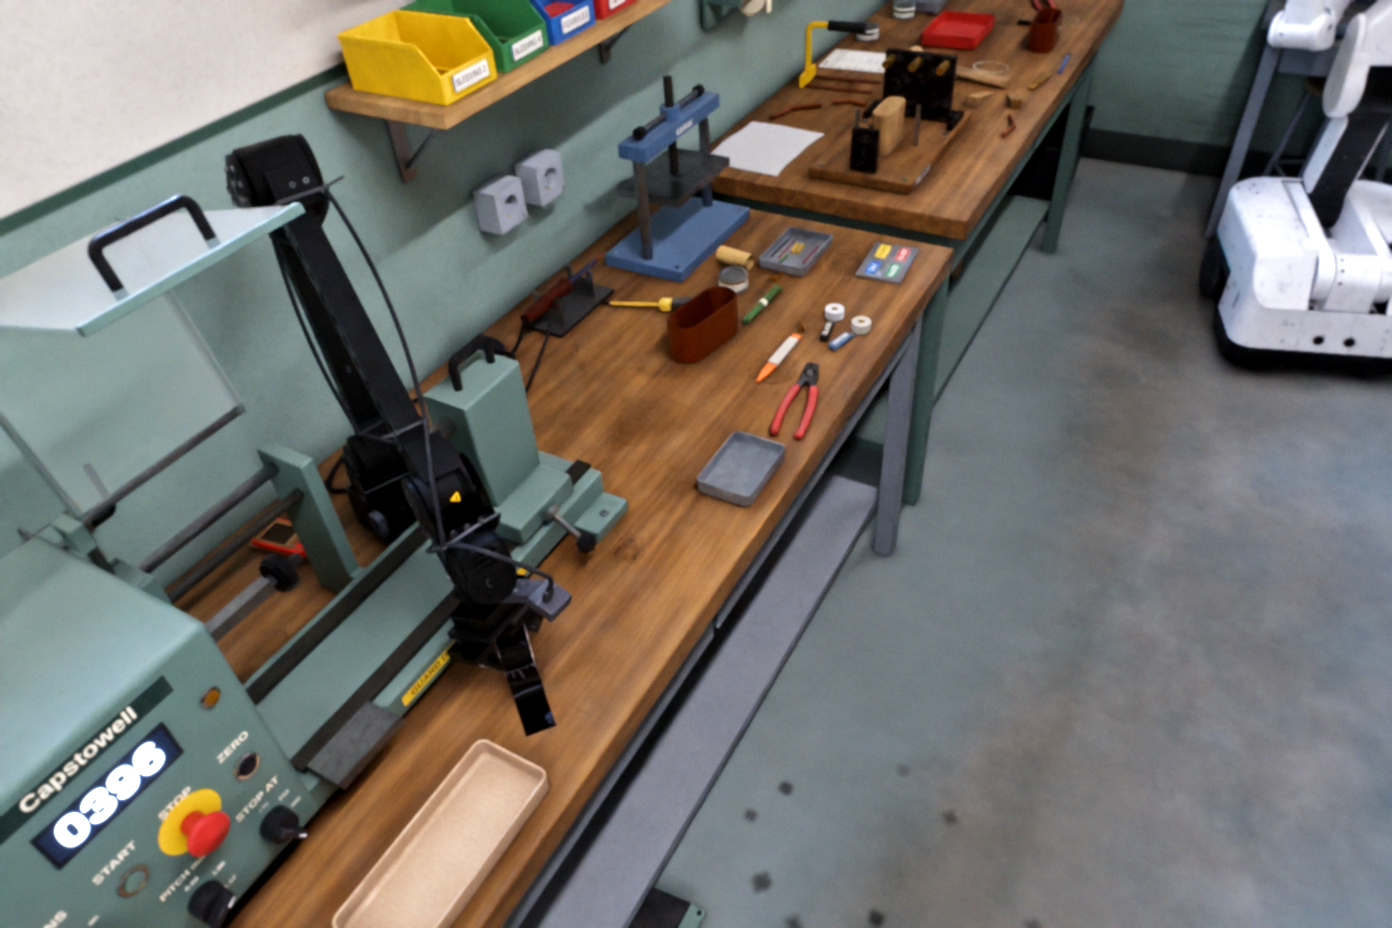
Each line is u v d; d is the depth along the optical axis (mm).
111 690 750
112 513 993
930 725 2071
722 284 1833
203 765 843
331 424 1533
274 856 960
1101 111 3963
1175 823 1873
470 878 969
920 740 2045
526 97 1716
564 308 1822
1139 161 4007
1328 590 2278
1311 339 2779
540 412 1595
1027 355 3061
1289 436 2695
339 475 1505
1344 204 2930
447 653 1129
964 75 2546
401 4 1415
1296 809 1879
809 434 1508
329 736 1062
